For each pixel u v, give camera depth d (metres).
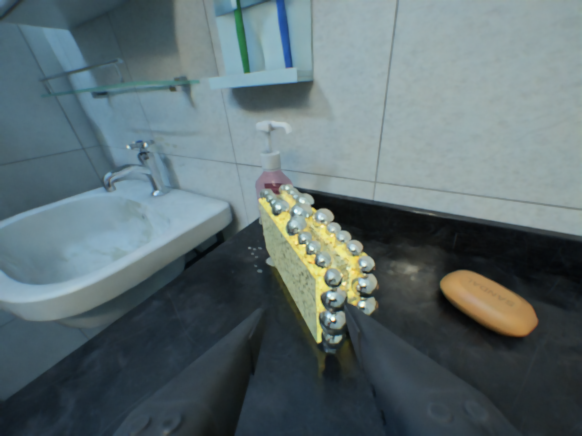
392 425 0.059
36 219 0.588
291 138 0.392
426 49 0.251
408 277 0.283
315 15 0.290
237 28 0.316
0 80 0.606
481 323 0.219
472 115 0.257
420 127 0.288
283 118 0.382
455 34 0.234
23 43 0.624
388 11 0.252
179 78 0.439
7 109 0.625
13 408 0.188
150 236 0.645
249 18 0.329
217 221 0.522
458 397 0.054
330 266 0.165
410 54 0.260
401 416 0.055
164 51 0.449
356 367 0.198
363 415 0.169
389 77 0.280
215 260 0.337
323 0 0.278
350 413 0.170
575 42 0.199
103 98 0.651
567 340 0.206
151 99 0.540
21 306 0.323
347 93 0.313
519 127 0.242
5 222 0.543
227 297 0.274
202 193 0.616
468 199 0.297
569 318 0.224
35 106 0.667
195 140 0.527
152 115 0.568
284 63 0.333
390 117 0.300
